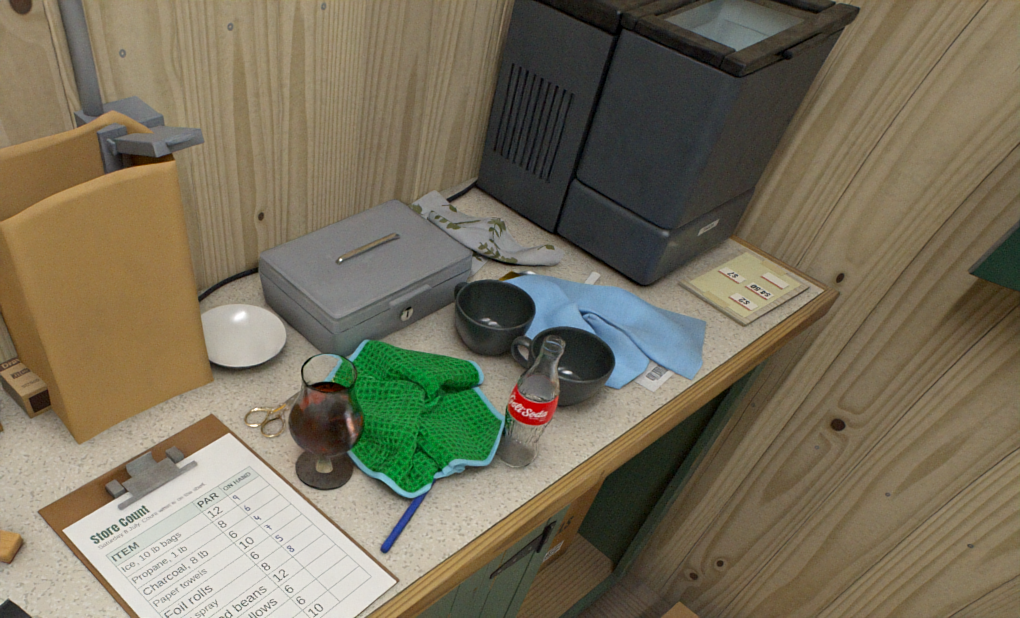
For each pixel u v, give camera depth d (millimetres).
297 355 979
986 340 1105
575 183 1113
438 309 1058
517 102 1120
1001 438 1150
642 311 1068
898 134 1069
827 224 1181
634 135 1005
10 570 750
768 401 1400
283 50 898
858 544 1400
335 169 1074
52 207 672
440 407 926
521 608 1700
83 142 756
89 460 844
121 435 870
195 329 867
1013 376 1105
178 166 906
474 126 1213
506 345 970
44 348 751
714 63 889
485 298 1021
